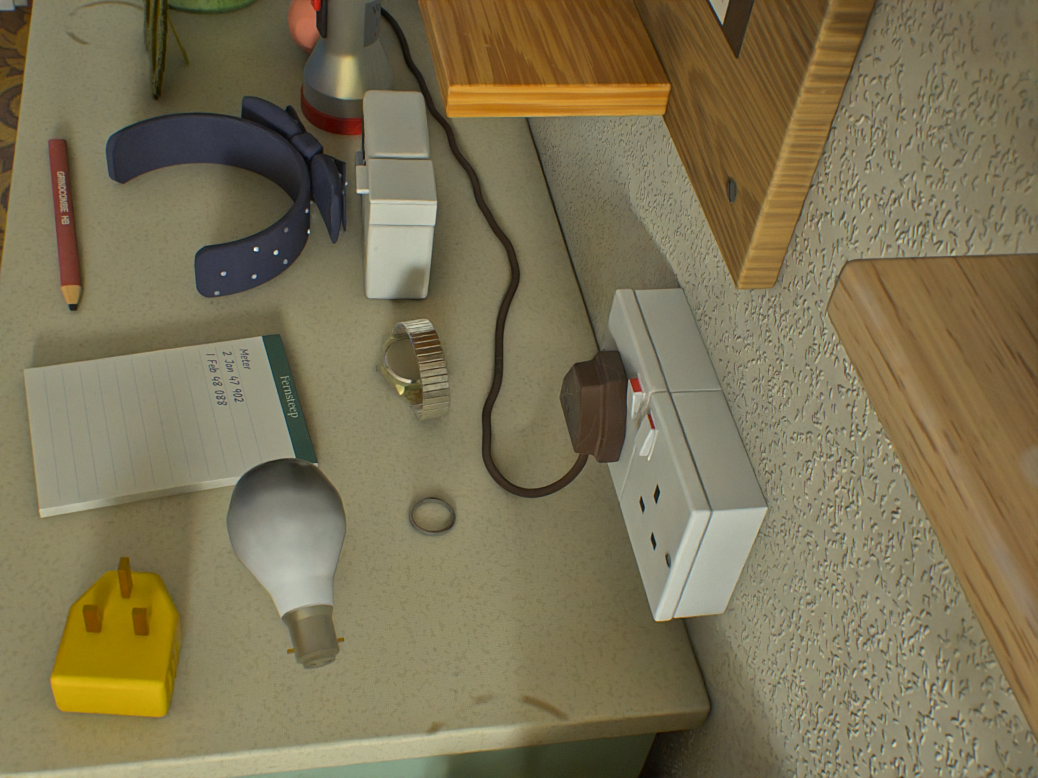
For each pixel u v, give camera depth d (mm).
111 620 621
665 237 697
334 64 922
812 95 486
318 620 640
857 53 477
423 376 739
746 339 595
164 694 608
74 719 617
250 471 662
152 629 620
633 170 746
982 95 401
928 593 448
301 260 854
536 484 745
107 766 603
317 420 761
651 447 620
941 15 422
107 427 731
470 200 915
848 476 502
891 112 456
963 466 232
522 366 809
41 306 800
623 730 660
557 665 665
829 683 528
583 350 824
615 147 777
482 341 820
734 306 607
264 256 817
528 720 642
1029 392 247
